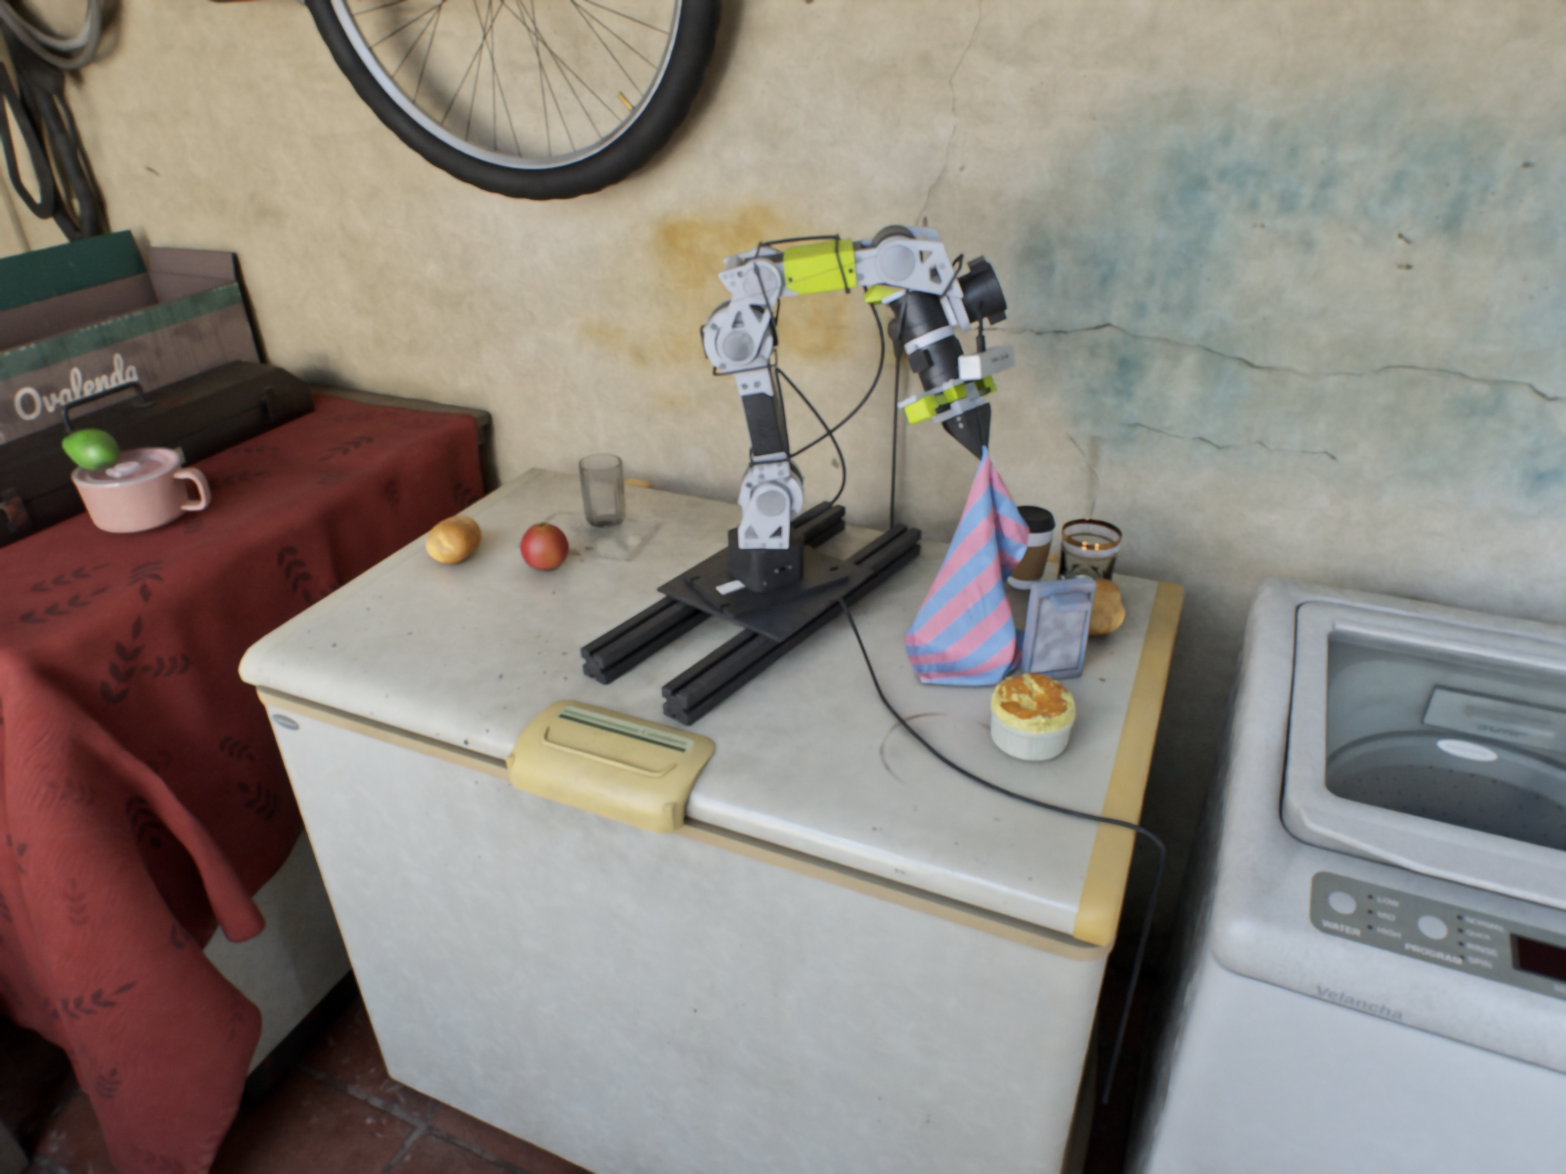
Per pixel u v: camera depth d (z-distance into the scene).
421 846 1.345
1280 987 0.918
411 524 1.778
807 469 1.718
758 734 1.148
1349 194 1.227
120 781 1.350
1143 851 1.806
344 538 1.651
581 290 1.733
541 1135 1.603
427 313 1.894
